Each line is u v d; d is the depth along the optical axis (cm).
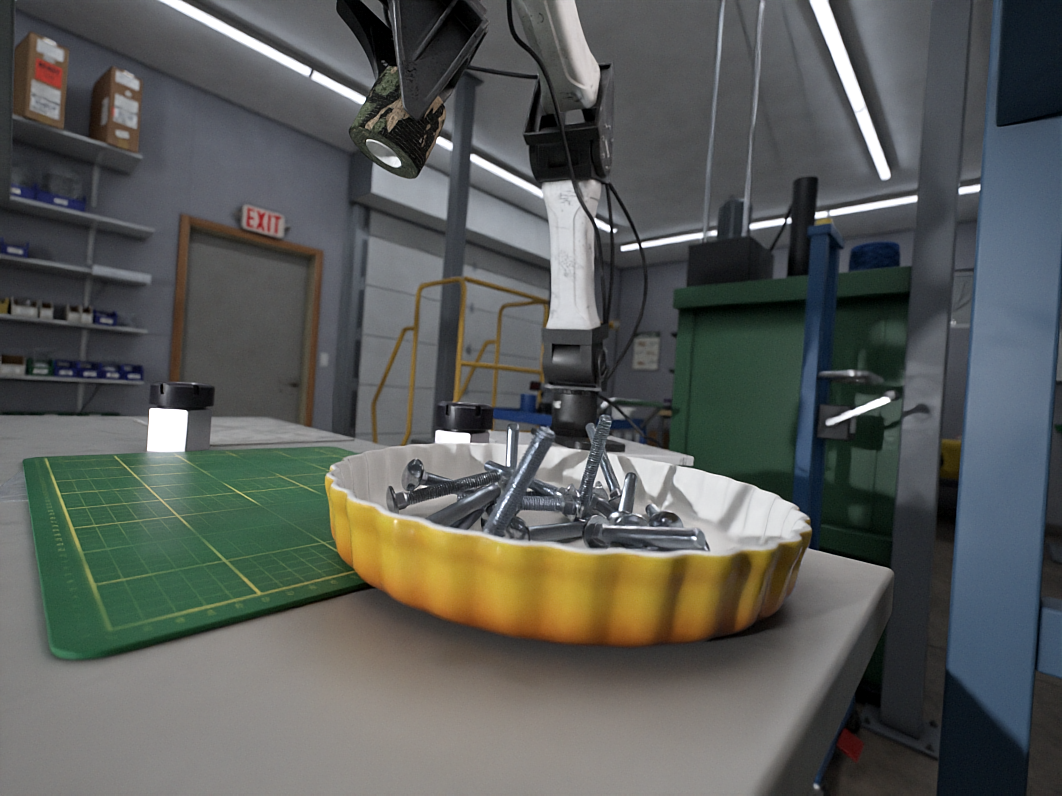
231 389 392.3
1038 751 149.7
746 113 342.4
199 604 19.9
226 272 385.5
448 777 12.4
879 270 169.8
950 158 150.6
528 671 17.3
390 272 473.5
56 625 17.6
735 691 17.0
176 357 355.4
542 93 57.3
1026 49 19.5
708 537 33.2
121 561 23.6
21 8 288.8
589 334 62.2
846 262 570.0
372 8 269.6
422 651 18.1
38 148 299.8
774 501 30.1
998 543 24.1
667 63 297.1
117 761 12.2
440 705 15.2
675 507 39.0
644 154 410.0
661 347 726.0
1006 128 24.5
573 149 57.3
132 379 315.1
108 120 291.2
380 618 20.4
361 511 20.9
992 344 24.5
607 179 62.2
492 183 489.7
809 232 140.2
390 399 480.8
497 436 69.5
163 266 348.2
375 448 70.5
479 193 503.7
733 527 34.1
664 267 728.7
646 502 40.8
